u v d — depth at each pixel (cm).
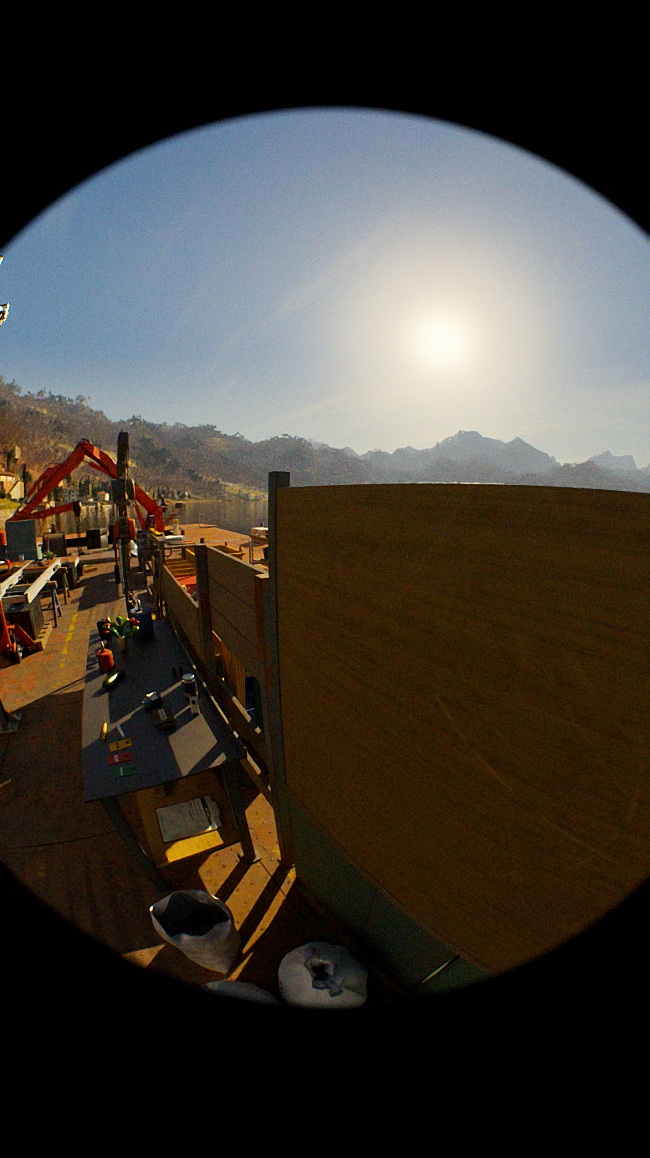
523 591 30.9
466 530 36.1
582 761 24.5
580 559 25.7
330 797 67.7
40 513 678.5
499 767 33.0
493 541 33.4
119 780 77.1
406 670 45.6
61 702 207.7
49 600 452.4
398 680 47.1
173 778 83.8
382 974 56.5
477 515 34.8
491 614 34.3
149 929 64.2
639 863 15.4
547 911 22.7
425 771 43.2
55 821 101.8
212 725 114.4
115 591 539.7
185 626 191.2
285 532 70.9
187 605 176.4
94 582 590.1
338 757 62.7
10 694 194.3
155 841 96.1
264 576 87.5
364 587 51.7
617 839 18.8
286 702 80.0
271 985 50.4
